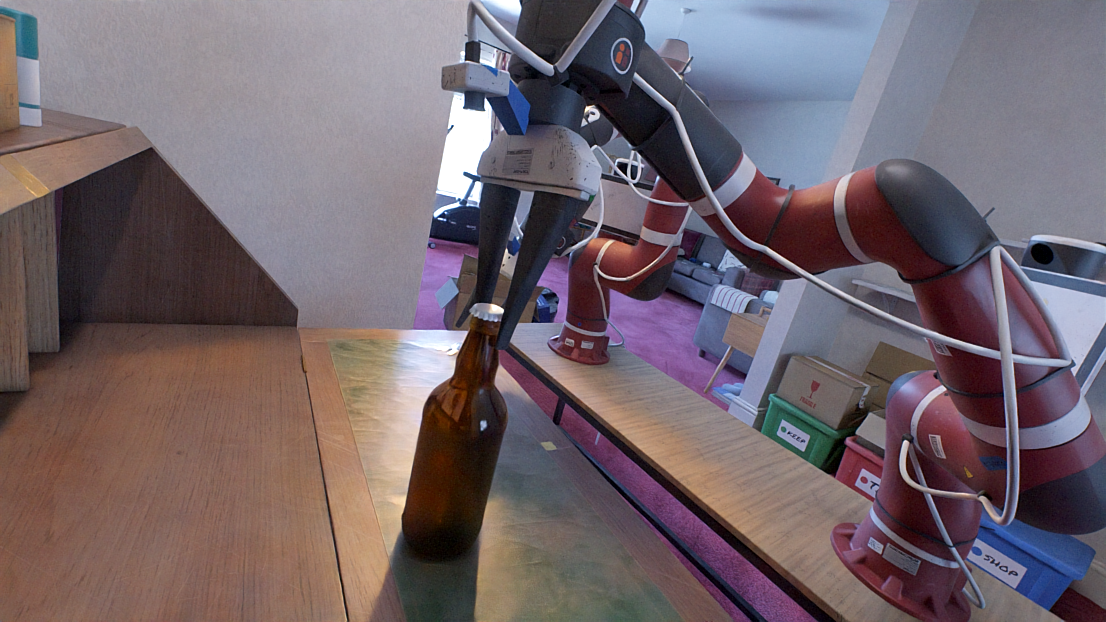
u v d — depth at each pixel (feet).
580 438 6.802
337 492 1.520
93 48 2.626
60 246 1.993
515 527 1.563
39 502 1.235
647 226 3.823
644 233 3.865
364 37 3.279
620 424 3.558
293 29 3.059
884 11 10.034
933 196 1.434
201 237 2.239
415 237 3.961
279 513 1.387
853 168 7.160
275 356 2.241
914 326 1.420
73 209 1.974
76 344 1.942
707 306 11.740
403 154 3.682
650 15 13.527
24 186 0.943
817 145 17.485
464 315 2.915
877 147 7.313
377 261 3.863
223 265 2.325
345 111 3.373
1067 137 6.507
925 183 1.445
